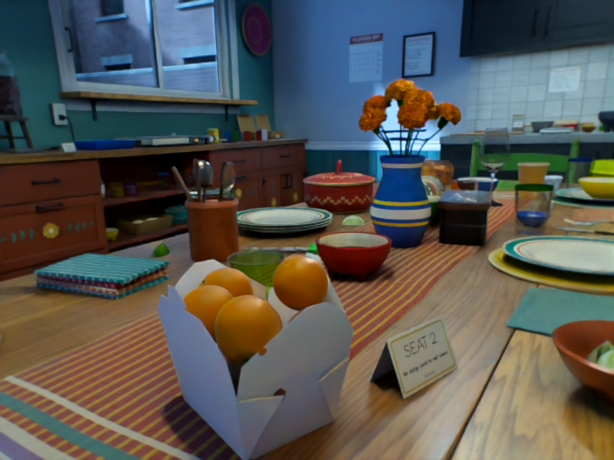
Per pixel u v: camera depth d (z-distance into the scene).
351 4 4.175
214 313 0.407
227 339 0.351
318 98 4.502
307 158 4.673
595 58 3.371
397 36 4.023
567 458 0.396
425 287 0.782
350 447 0.407
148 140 3.034
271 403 0.379
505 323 0.648
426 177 1.403
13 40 2.746
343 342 0.414
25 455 0.410
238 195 3.710
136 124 3.447
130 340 0.611
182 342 0.426
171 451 0.404
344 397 0.479
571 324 0.522
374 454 0.399
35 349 0.602
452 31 3.800
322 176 1.461
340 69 4.335
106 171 3.270
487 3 3.355
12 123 2.773
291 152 4.241
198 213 0.927
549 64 3.507
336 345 0.410
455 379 0.510
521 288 0.779
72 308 0.732
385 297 0.741
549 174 3.071
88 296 0.781
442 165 2.033
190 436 0.422
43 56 2.882
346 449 0.405
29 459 0.405
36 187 2.418
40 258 2.470
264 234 1.192
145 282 0.814
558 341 0.481
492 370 0.529
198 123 3.944
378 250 0.789
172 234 3.741
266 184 3.997
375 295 0.750
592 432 0.428
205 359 0.390
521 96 3.630
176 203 3.654
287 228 1.167
